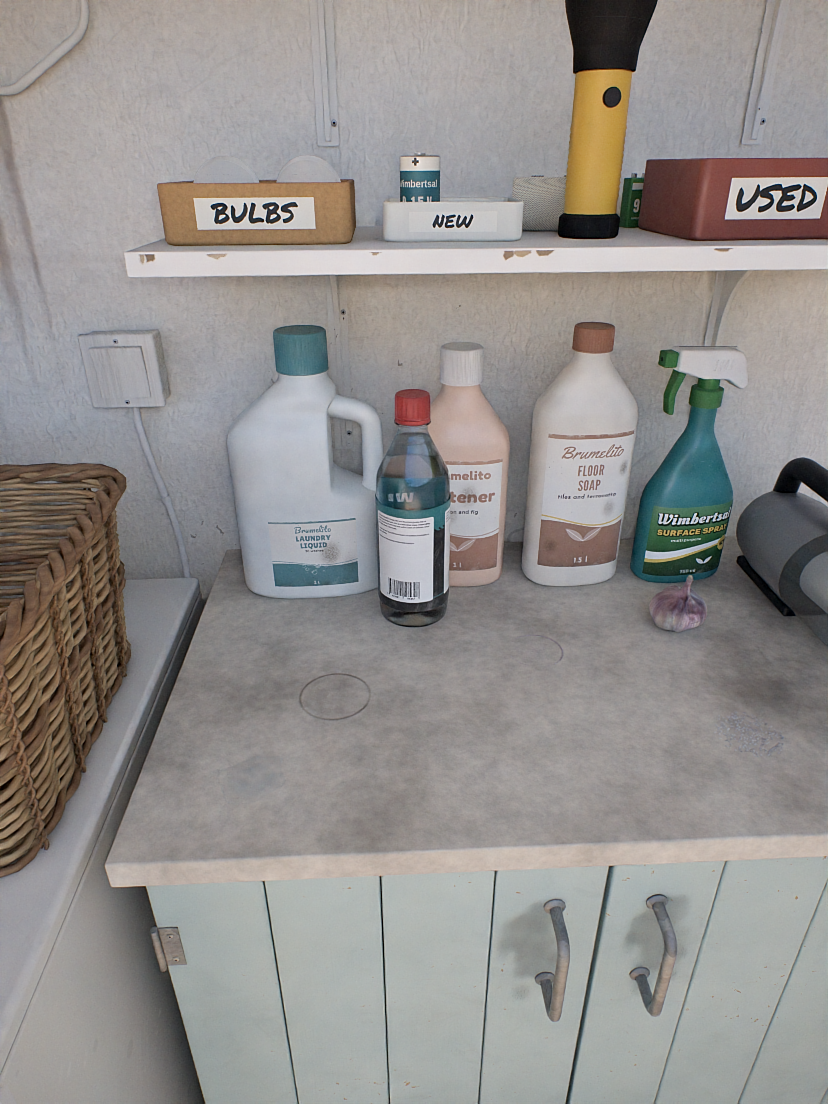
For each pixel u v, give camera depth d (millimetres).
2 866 517
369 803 554
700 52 697
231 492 891
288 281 778
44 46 671
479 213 579
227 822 539
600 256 552
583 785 569
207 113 702
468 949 595
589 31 543
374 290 786
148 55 678
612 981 627
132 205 737
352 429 856
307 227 569
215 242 572
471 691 671
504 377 839
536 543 816
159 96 694
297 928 572
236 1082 675
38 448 853
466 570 822
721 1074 709
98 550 617
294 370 711
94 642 609
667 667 702
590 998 639
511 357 828
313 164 611
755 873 567
